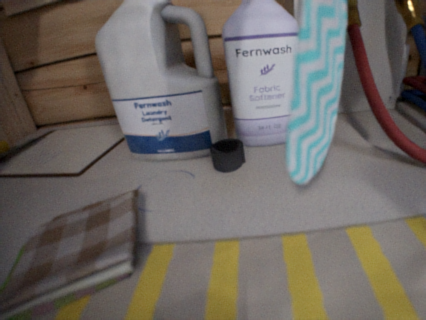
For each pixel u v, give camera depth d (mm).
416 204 204
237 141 302
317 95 136
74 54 489
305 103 128
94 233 179
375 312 121
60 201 242
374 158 289
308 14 110
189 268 161
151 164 317
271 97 307
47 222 197
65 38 459
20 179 293
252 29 266
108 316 124
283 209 217
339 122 414
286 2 433
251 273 155
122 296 138
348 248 168
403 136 238
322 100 143
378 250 162
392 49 403
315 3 111
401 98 512
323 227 191
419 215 189
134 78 265
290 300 135
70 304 128
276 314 127
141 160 331
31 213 220
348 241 174
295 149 132
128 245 157
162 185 267
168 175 287
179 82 272
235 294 141
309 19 111
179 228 201
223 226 201
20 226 199
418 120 396
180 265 163
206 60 292
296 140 130
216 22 482
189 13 265
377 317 118
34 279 130
